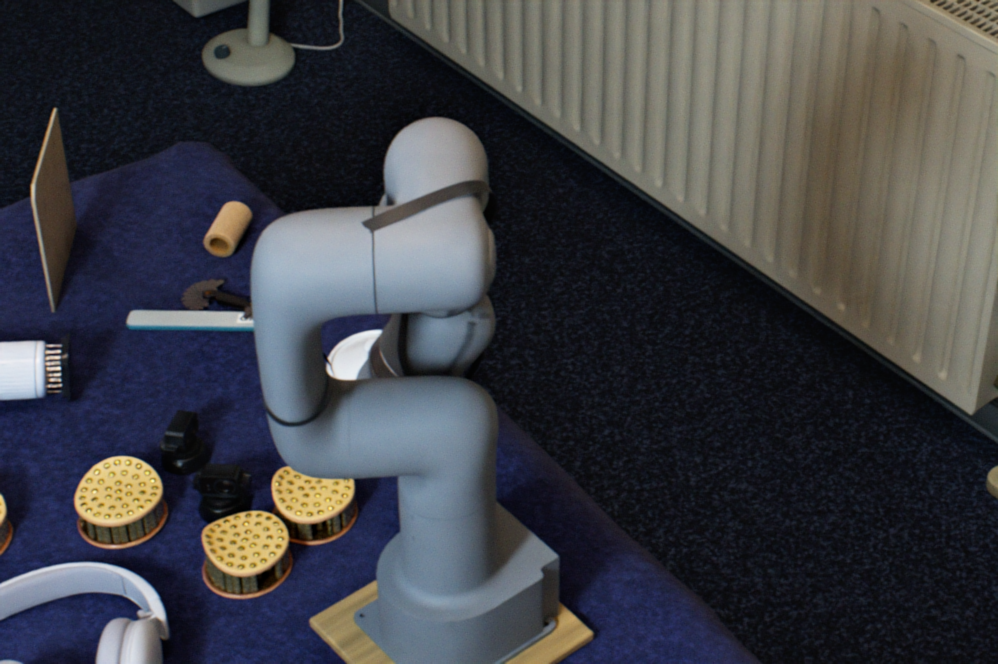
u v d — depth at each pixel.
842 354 3.076
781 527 2.755
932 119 2.599
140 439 1.885
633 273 3.193
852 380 3.028
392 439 1.534
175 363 1.977
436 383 1.562
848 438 2.919
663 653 1.729
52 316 2.018
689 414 2.928
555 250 3.223
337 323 2.049
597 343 3.041
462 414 1.550
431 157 1.454
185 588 1.740
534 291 3.131
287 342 1.423
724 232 3.028
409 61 3.649
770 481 2.828
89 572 1.704
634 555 1.828
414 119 3.495
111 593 1.723
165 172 2.238
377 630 1.701
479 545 1.626
